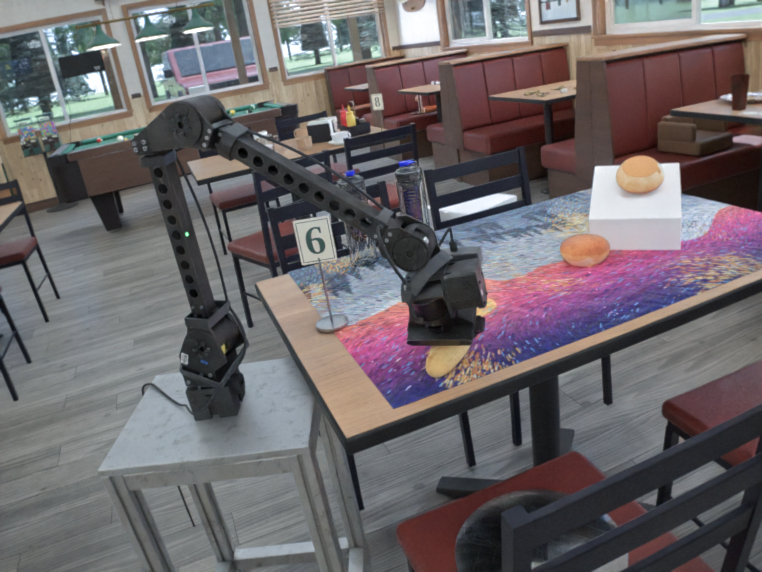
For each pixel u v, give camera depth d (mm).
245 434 1050
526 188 2144
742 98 2889
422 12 7488
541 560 921
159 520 1839
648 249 1345
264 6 7602
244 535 1734
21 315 3799
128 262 4533
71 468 2157
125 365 2896
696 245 1327
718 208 1527
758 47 3515
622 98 3317
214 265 4134
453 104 4936
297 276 1528
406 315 1224
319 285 1448
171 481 1021
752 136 3421
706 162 3122
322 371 1067
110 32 7010
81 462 2185
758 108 2691
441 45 7251
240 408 1132
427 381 984
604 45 4735
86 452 2242
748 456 1083
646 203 1351
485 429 2035
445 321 953
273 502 1851
